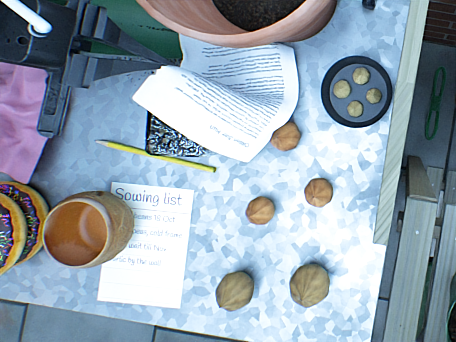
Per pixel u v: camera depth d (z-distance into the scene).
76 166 0.511
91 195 0.463
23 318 1.365
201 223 0.510
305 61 0.518
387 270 1.378
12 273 0.506
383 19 0.520
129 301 0.505
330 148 0.514
